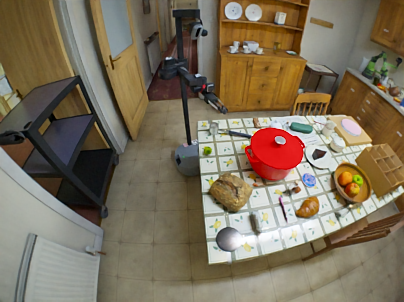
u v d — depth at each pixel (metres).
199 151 0.880
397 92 1.260
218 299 0.813
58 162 0.731
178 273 0.946
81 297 0.504
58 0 0.615
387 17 1.158
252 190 0.671
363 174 0.686
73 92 1.100
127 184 1.484
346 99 2.024
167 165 1.689
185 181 1.559
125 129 1.915
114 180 1.501
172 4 5.908
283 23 1.794
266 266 0.990
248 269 0.981
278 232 0.570
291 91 2.226
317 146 0.900
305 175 0.762
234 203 0.611
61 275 0.455
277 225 0.592
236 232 0.569
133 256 0.998
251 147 0.724
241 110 2.410
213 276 0.944
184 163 1.526
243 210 0.646
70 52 0.909
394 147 1.263
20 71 0.807
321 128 0.998
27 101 0.744
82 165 1.375
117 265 0.919
